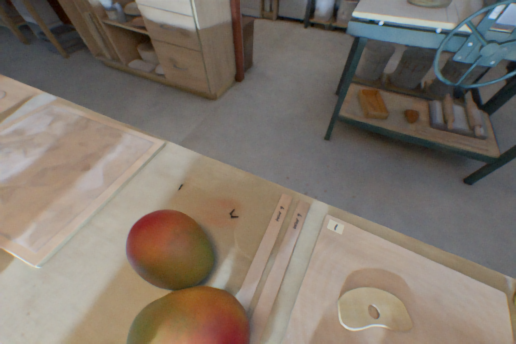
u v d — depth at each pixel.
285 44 2.787
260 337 0.307
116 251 0.382
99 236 0.398
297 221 0.419
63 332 0.313
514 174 1.505
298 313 0.321
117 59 2.164
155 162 0.511
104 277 0.356
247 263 0.373
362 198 1.356
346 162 1.542
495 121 1.861
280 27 3.153
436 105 1.513
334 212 0.439
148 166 0.503
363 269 0.361
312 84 2.190
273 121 1.809
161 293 0.343
